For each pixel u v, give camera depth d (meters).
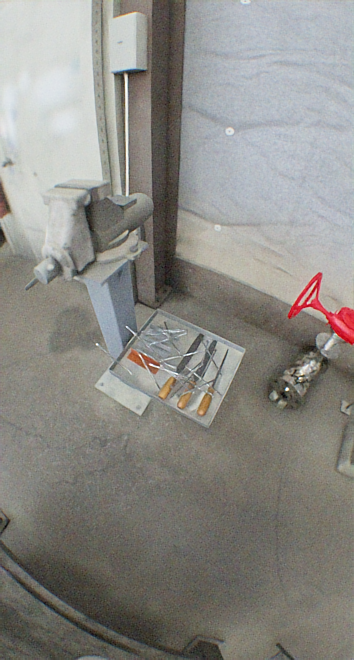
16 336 1.378
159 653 0.305
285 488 0.899
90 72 0.423
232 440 1.054
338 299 1.001
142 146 0.721
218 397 0.748
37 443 1.002
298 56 0.298
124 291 0.691
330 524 0.750
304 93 0.422
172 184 1.027
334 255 0.862
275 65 0.377
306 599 0.505
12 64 0.399
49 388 1.183
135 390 1.187
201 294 1.514
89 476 0.935
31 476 0.900
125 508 0.859
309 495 0.863
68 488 0.890
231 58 0.419
